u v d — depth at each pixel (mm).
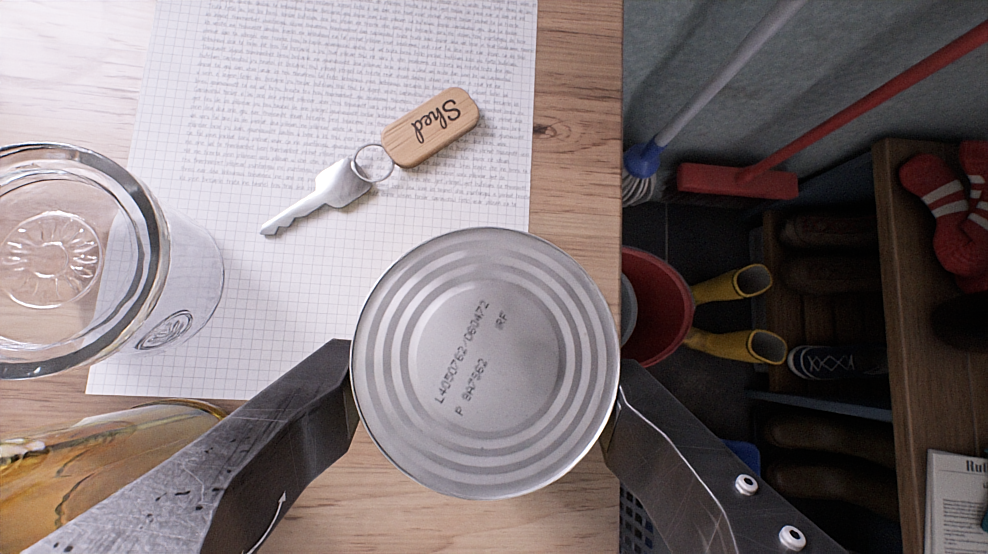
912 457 707
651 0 535
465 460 111
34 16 217
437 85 232
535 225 227
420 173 225
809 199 1050
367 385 111
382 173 223
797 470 1076
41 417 192
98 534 69
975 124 768
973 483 695
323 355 116
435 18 238
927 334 739
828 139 844
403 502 202
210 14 225
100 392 196
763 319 1143
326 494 199
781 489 1080
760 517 84
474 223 224
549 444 113
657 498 106
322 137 222
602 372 117
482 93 234
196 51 222
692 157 948
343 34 231
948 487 689
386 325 113
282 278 211
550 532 207
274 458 92
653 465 106
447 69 234
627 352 1030
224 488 79
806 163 949
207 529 72
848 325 1102
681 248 1210
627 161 789
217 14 226
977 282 744
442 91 225
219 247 210
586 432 115
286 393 102
